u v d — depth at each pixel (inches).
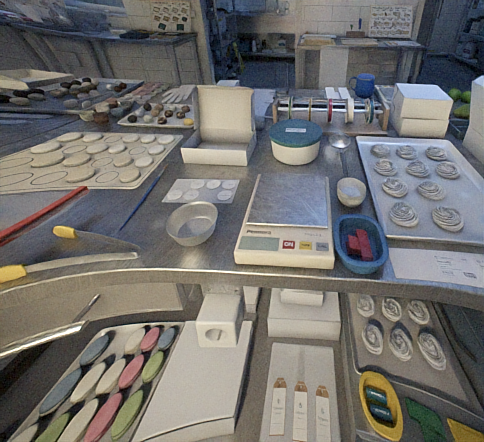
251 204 22.11
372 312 35.11
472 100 30.92
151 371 35.12
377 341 32.15
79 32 103.12
